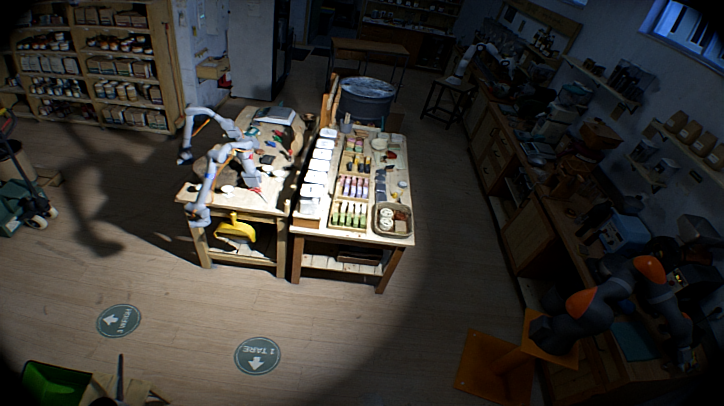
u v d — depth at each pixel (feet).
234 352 6.940
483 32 19.186
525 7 15.825
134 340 6.714
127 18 9.304
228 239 8.417
